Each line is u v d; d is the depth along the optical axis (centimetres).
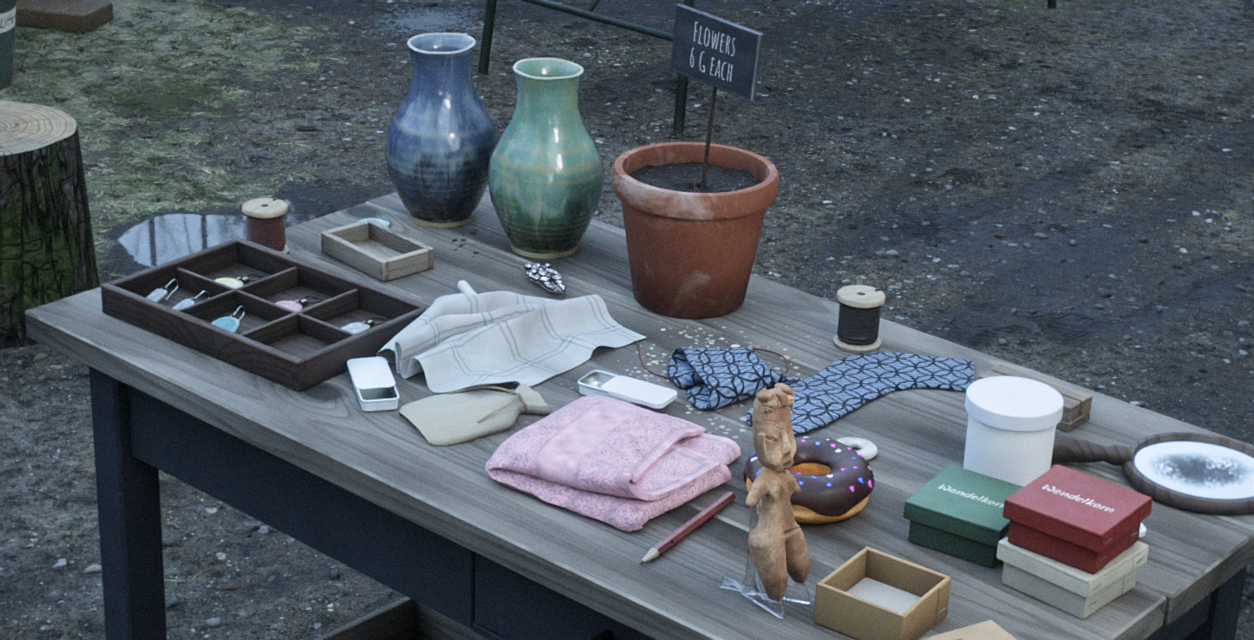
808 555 152.6
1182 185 472.4
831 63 547.9
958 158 483.2
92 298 198.9
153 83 509.7
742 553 160.2
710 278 197.9
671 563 158.4
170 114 489.1
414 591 176.6
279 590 300.2
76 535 312.1
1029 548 154.9
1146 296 412.6
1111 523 151.9
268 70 522.9
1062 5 609.7
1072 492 155.9
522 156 207.4
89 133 474.7
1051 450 167.5
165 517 318.0
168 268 199.9
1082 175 475.9
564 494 164.9
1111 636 151.7
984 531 158.3
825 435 178.9
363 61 533.1
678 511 165.7
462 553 171.3
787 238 433.2
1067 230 443.8
